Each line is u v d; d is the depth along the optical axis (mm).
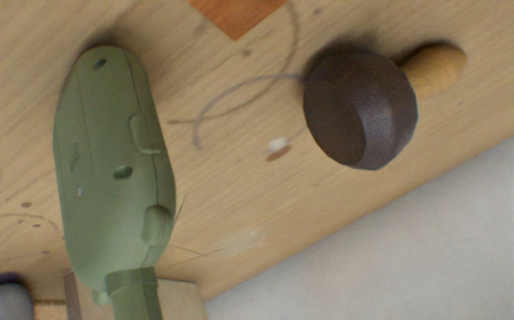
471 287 458
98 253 159
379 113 225
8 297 352
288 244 527
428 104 352
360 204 493
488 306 446
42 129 237
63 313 461
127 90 173
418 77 263
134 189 152
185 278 509
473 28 287
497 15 284
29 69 202
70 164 188
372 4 239
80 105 183
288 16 227
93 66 181
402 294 492
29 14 180
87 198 169
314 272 554
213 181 343
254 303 586
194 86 247
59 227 326
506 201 463
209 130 286
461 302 460
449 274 473
